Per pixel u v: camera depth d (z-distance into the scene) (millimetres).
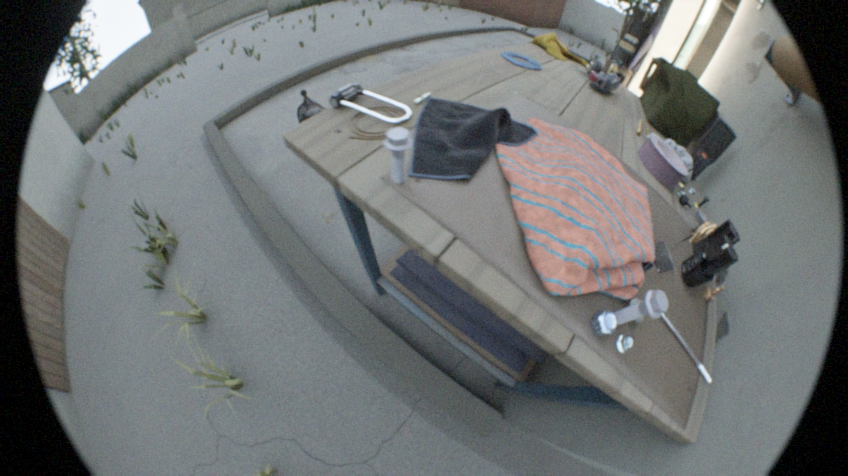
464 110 337
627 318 168
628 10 1954
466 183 256
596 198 206
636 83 1940
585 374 174
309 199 1199
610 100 513
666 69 368
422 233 221
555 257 188
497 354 668
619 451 210
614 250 182
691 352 157
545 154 280
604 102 488
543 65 562
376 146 279
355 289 980
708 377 136
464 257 212
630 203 216
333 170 254
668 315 189
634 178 313
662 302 134
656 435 171
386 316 935
